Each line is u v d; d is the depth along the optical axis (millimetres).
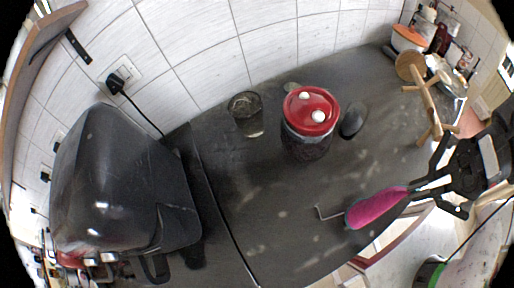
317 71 547
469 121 1055
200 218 368
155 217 210
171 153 389
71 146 139
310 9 385
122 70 270
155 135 494
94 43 178
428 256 221
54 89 150
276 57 497
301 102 298
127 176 187
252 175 403
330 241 302
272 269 291
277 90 525
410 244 264
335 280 726
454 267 97
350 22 479
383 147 379
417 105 419
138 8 192
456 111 369
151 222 198
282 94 514
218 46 377
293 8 366
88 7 105
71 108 225
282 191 374
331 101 297
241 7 312
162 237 201
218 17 310
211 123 501
